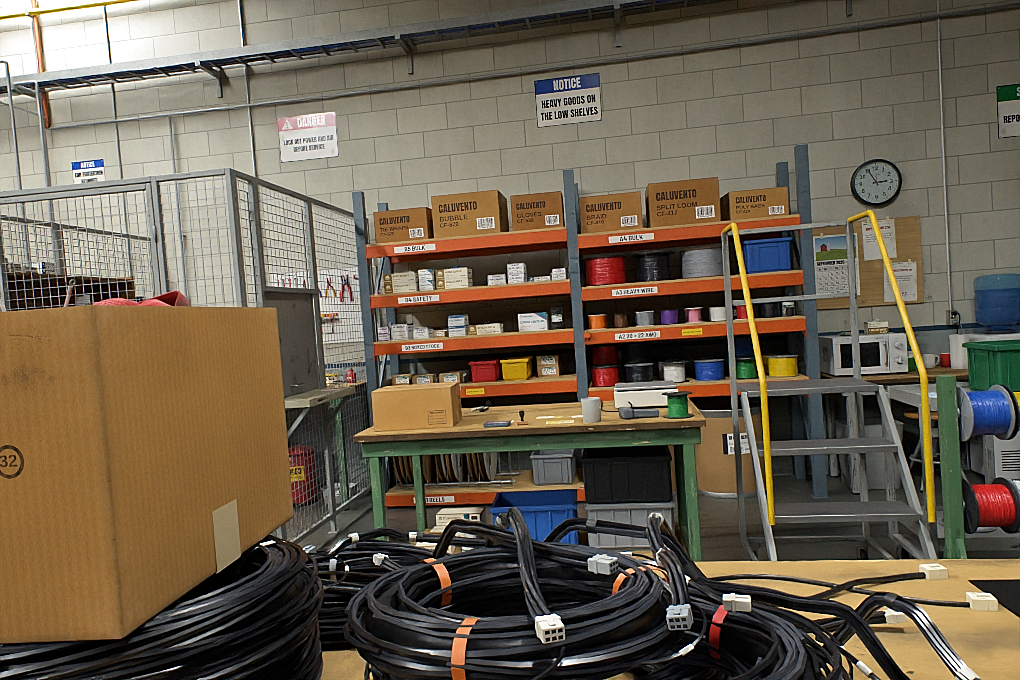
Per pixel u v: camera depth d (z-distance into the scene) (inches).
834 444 119.80
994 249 199.58
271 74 229.76
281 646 25.36
